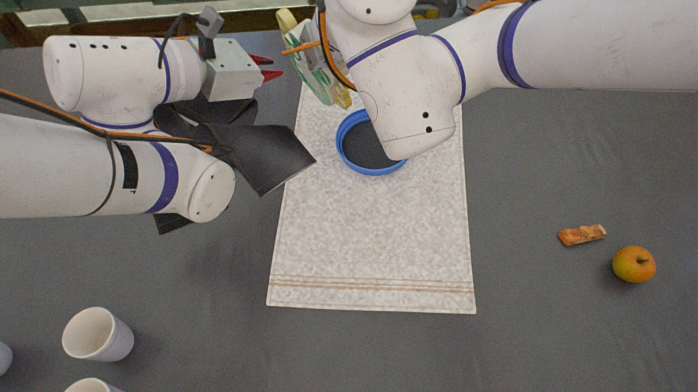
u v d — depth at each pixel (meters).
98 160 0.461
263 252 0.906
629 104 1.064
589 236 0.876
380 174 0.975
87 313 0.764
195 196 0.617
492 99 1.086
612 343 0.796
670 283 0.846
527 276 0.862
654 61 0.357
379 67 0.525
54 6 1.487
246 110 1.092
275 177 0.990
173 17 1.979
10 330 0.844
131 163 0.505
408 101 0.530
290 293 0.857
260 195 0.970
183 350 0.815
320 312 0.841
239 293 0.865
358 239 0.909
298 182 0.982
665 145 1.002
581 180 0.965
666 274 0.855
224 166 0.650
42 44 2.317
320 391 0.773
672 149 0.996
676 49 0.337
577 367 0.778
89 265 0.905
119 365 0.806
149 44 0.645
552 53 0.445
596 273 0.861
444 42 0.546
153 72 0.639
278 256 0.896
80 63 0.574
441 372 0.781
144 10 2.363
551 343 0.799
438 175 0.978
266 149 1.021
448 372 0.781
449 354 0.796
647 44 0.355
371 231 0.917
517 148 1.012
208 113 1.087
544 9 0.462
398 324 0.825
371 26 0.492
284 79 1.143
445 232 0.910
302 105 1.092
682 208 0.923
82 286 0.883
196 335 0.828
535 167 0.985
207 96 0.741
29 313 0.859
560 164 0.987
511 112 1.064
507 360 0.788
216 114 1.084
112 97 0.618
